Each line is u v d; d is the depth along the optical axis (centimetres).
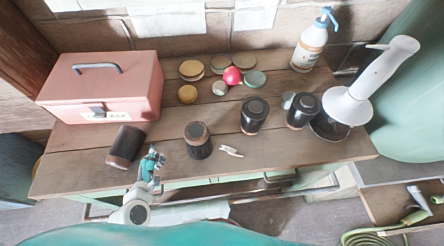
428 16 54.0
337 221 131.1
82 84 60.4
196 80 79.1
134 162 61.6
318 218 132.1
